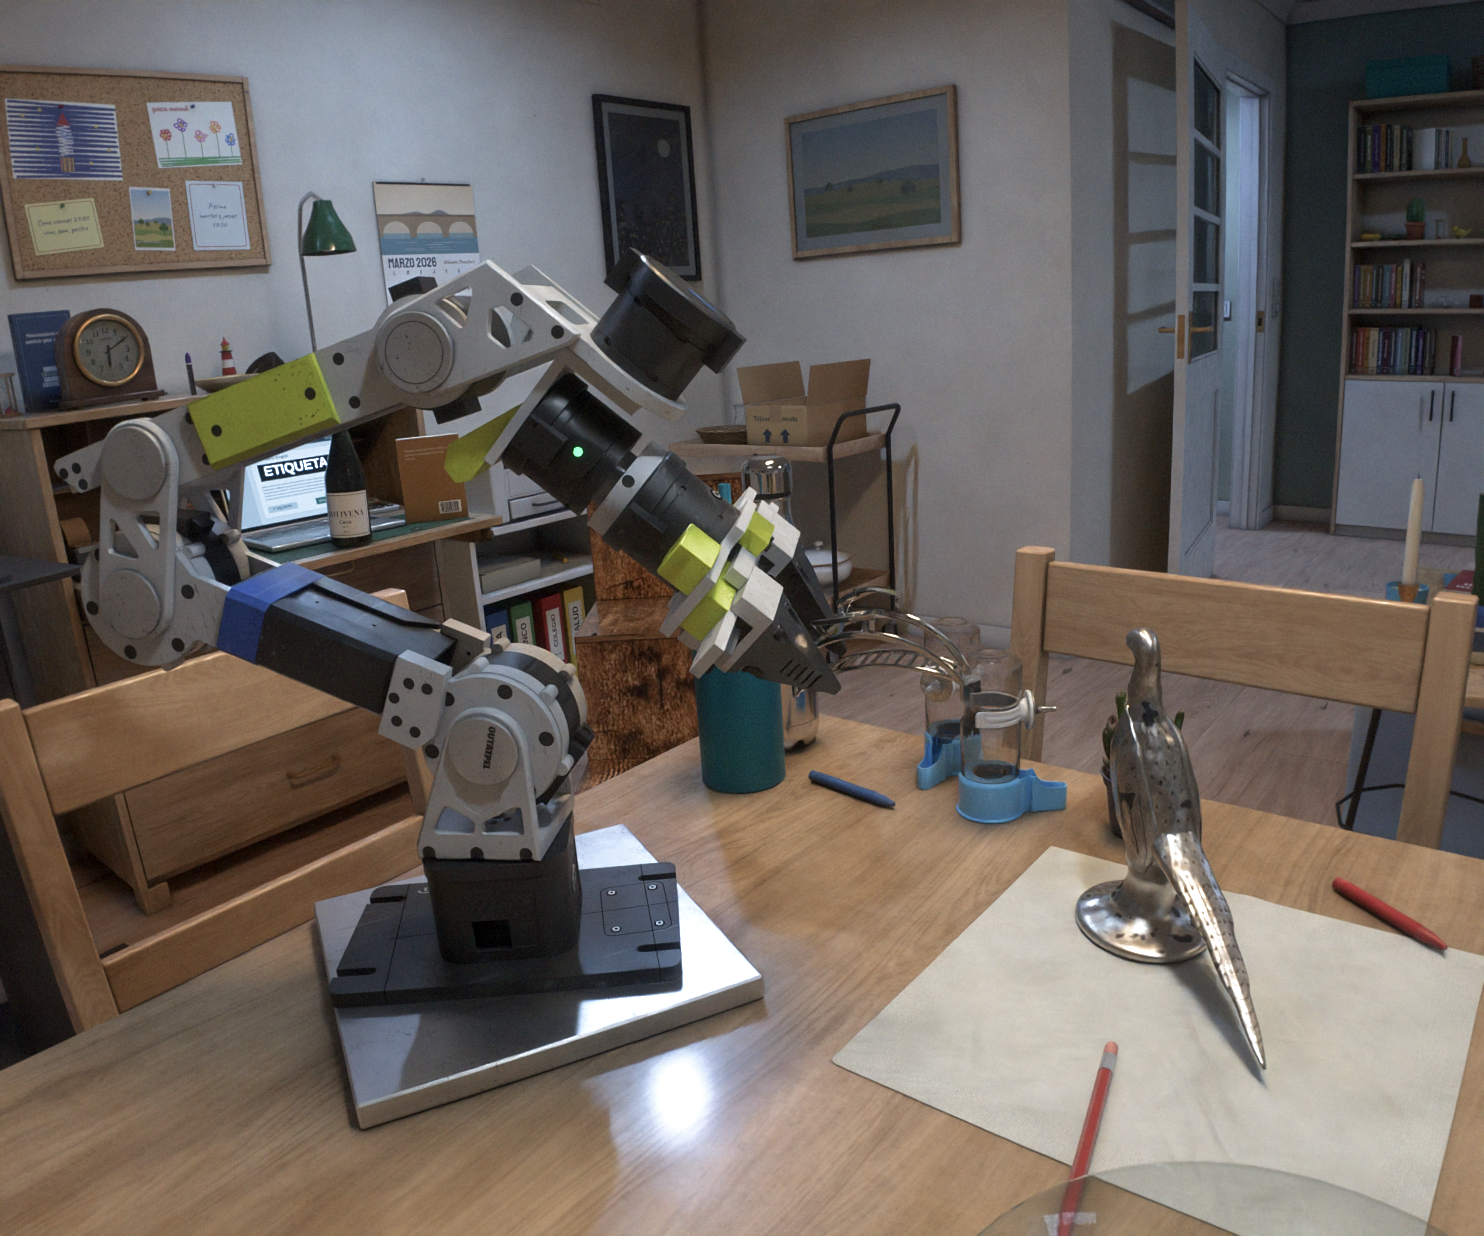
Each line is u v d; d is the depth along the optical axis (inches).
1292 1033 21.47
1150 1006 22.88
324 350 21.50
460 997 24.05
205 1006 25.30
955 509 141.05
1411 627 31.72
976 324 131.98
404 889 28.39
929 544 145.13
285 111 104.13
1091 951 25.12
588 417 21.68
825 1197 18.56
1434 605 31.01
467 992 24.02
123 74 91.04
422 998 23.99
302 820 98.53
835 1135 20.05
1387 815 82.51
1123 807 25.13
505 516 113.58
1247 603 35.19
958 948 25.71
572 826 26.28
